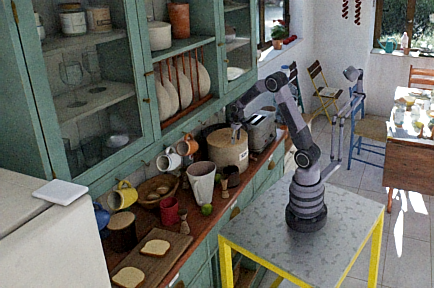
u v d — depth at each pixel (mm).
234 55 2412
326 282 1338
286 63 3780
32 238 680
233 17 2328
